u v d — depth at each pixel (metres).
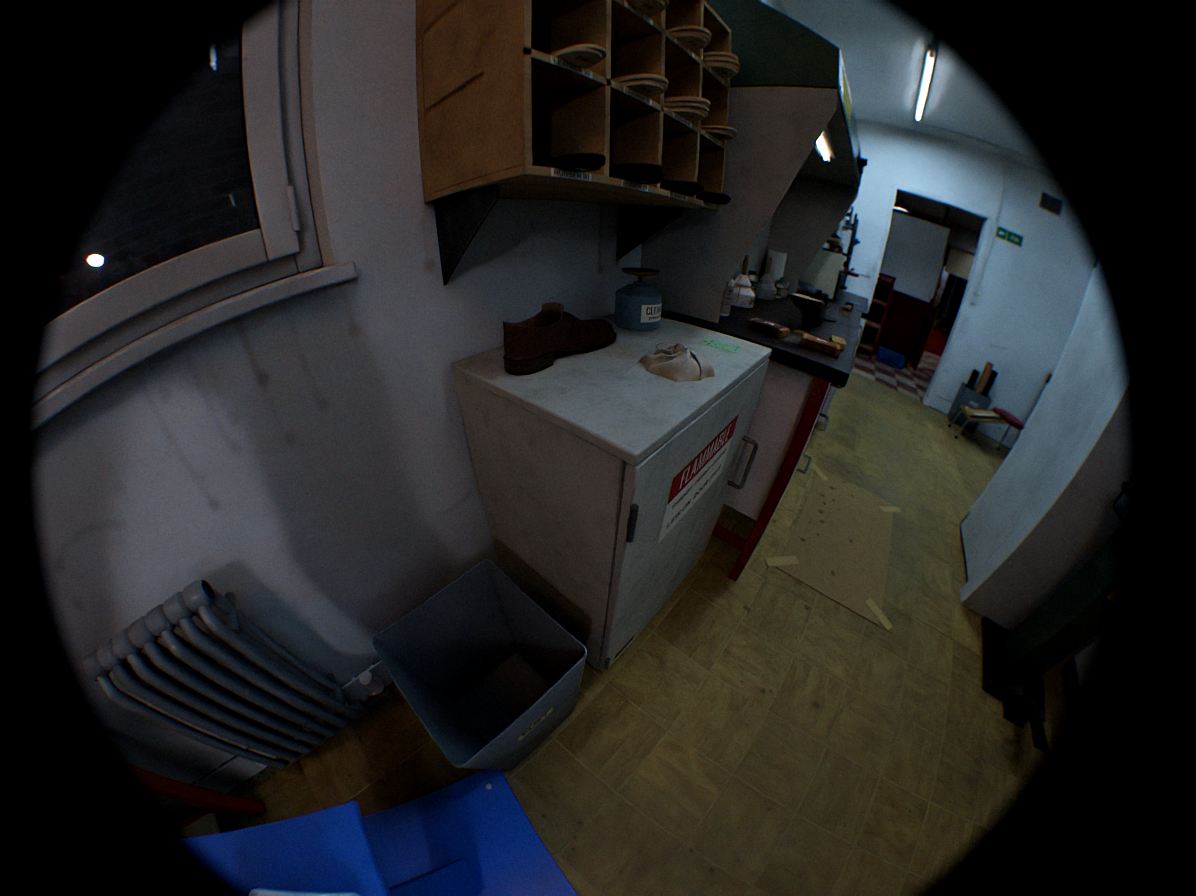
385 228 0.448
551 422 0.491
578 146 0.388
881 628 0.992
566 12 0.256
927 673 0.798
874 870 0.357
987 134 0.909
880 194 2.099
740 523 1.489
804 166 1.035
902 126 1.544
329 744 0.700
